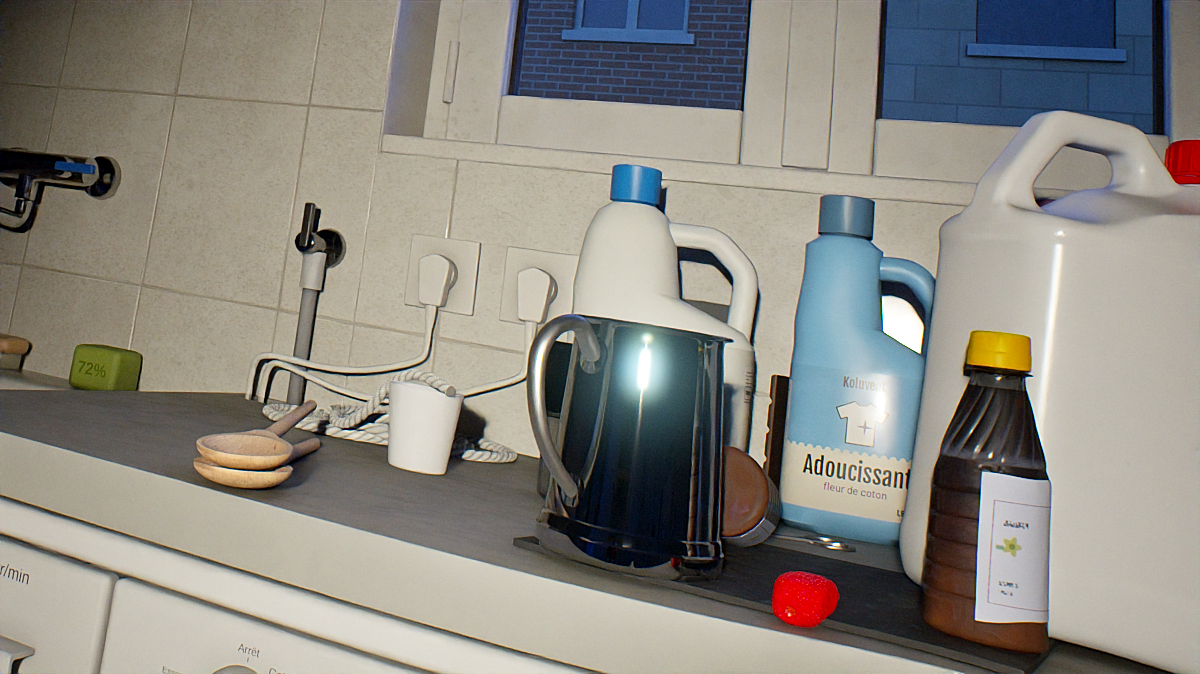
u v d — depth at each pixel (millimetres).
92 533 763
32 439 754
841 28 1272
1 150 1553
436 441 919
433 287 1260
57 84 1637
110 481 715
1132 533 567
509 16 1463
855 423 912
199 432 933
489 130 1434
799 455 931
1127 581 563
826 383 932
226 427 998
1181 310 586
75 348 1404
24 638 763
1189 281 588
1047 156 646
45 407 927
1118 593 561
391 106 1406
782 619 543
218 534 672
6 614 775
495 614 589
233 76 1499
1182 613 560
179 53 1549
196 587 718
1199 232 596
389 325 1312
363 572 627
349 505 707
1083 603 562
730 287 1154
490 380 1243
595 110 1379
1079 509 570
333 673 662
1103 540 567
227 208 1451
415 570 614
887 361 913
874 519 886
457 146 1333
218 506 677
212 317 1422
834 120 1252
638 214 1043
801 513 917
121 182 1540
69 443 763
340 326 1339
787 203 1149
